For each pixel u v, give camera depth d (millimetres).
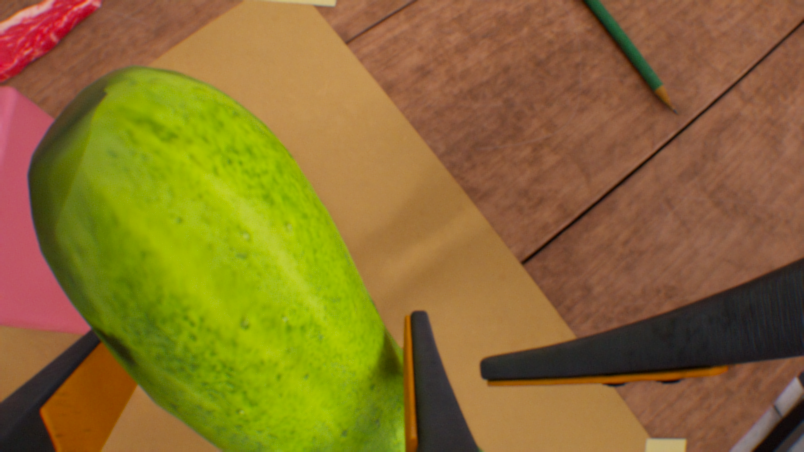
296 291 81
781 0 321
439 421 74
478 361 263
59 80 296
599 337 70
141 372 77
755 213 285
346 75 296
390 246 275
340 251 93
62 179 63
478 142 290
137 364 76
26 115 165
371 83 295
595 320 270
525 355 80
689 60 306
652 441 254
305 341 84
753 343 52
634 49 298
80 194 63
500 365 83
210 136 71
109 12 307
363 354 97
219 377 78
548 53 303
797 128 298
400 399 111
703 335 57
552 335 266
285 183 80
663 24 311
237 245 72
